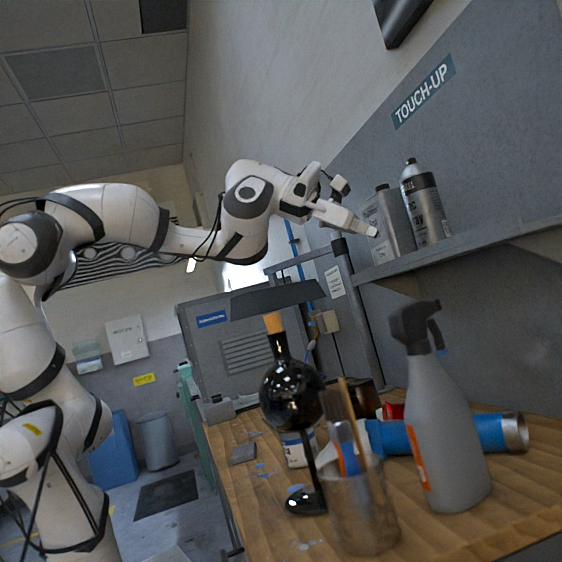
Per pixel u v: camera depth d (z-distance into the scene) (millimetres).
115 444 4601
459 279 995
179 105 4133
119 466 4585
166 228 905
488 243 678
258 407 1687
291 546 627
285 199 924
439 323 1111
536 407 870
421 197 903
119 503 4027
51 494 746
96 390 5014
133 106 3942
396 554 543
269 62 1819
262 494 841
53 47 2971
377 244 1095
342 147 1397
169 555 1011
